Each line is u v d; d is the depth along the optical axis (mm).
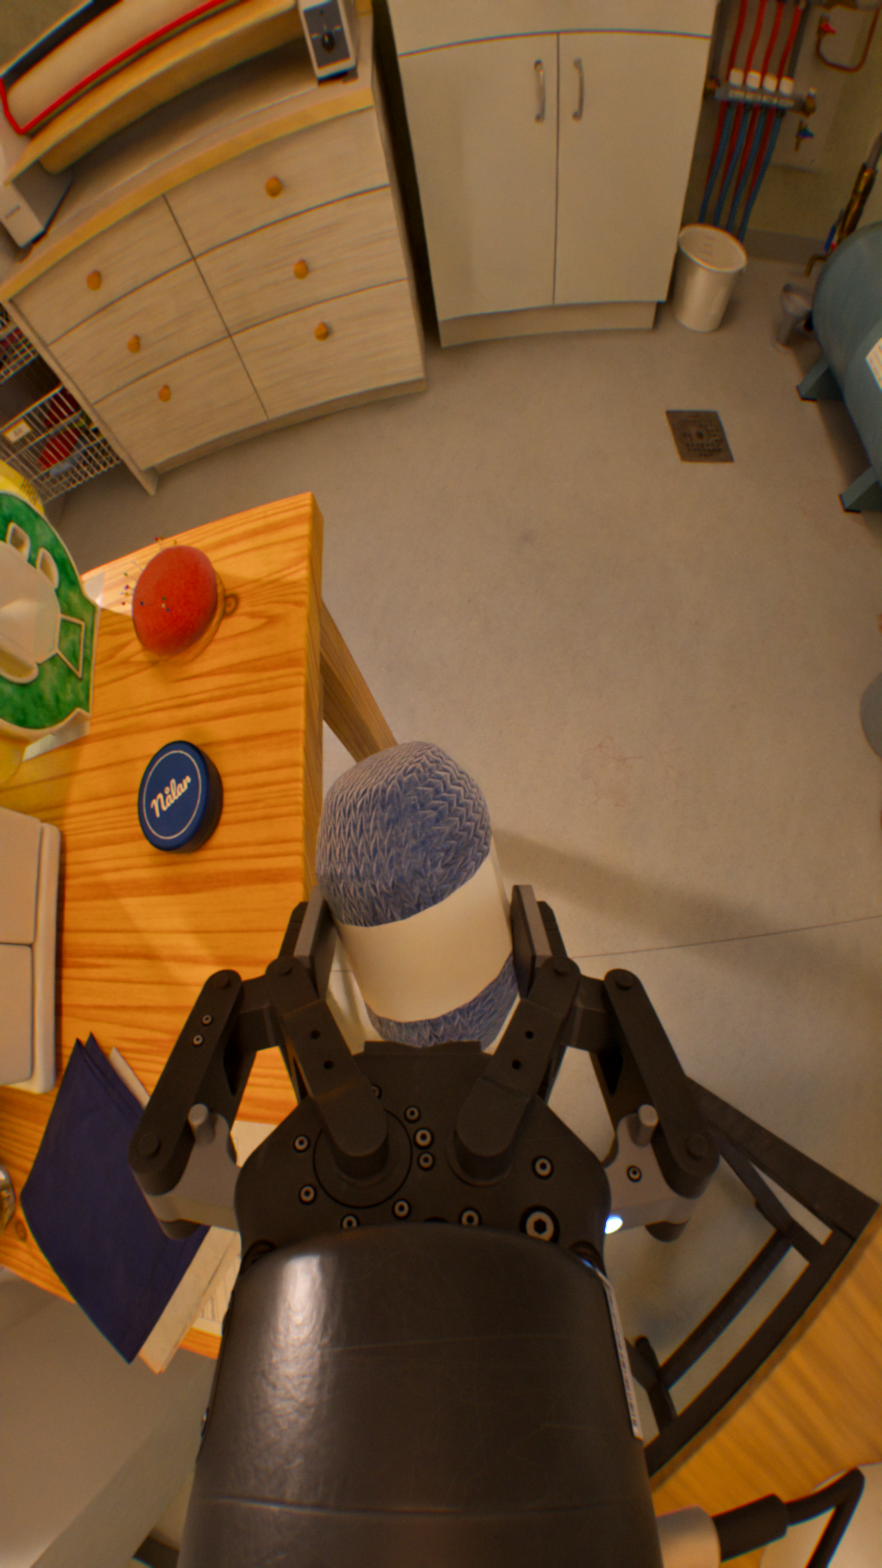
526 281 1018
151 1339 260
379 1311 54
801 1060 824
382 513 1191
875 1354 230
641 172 740
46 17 496
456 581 1121
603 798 986
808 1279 282
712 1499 237
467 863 158
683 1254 812
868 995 808
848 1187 303
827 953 843
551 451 1133
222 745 317
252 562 337
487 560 1115
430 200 845
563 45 542
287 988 138
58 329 849
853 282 689
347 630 1155
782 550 982
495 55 572
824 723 909
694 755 961
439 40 552
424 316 1296
